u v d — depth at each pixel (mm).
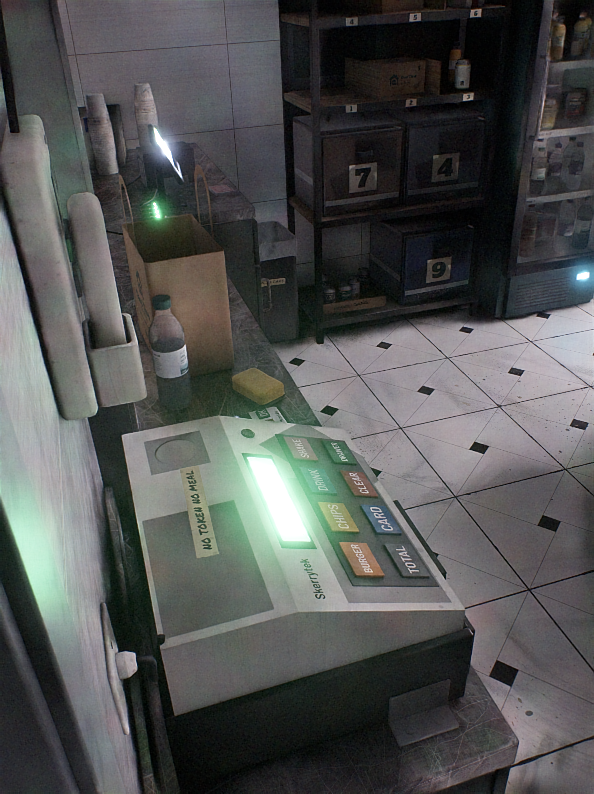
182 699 638
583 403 2906
